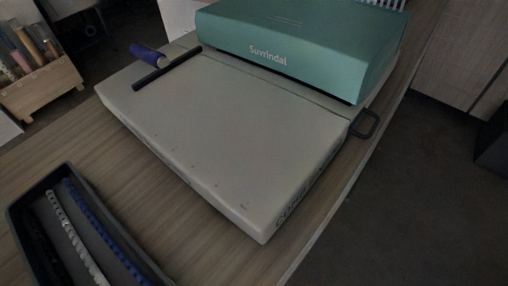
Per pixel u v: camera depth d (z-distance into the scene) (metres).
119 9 3.877
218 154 0.328
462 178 1.302
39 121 1.915
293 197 0.285
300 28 0.375
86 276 0.277
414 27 0.717
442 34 1.353
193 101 0.405
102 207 0.316
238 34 0.420
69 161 0.375
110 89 0.453
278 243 0.304
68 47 2.448
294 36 0.357
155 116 0.387
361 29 0.370
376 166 1.413
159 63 0.449
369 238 1.132
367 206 1.248
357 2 0.471
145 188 0.369
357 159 0.383
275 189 0.289
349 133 0.405
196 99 0.408
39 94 1.864
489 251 1.012
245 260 0.292
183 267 0.288
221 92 0.416
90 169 0.399
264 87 0.418
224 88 0.423
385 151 1.482
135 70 0.493
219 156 0.326
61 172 0.375
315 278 1.033
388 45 0.360
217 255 0.297
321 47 0.335
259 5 0.459
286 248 0.299
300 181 0.294
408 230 1.136
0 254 0.297
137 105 0.411
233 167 0.313
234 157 0.323
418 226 1.143
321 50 0.336
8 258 0.293
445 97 1.583
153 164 0.400
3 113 1.638
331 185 0.355
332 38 0.348
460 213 1.161
